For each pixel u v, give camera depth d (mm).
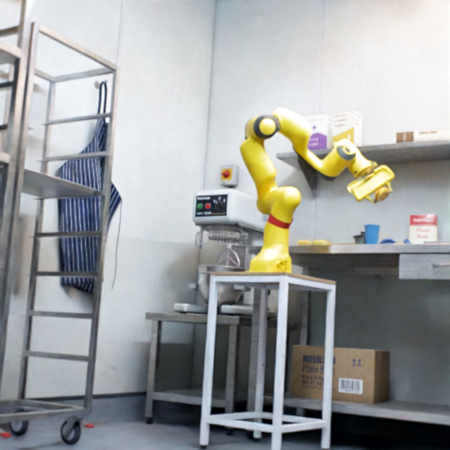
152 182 4116
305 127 3186
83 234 3091
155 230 4127
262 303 3407
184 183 4389
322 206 4131
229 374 3516
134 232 3964
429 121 3892
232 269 3811
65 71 3541
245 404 3593
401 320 3794
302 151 3252
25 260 3286
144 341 4012
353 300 3946
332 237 4069
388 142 3991
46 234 3201
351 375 3368
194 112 4505
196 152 4511
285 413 3954
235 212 3802
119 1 3910
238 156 4476
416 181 3875
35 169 3354
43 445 2870
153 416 3724
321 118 3990
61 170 3461
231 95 4577
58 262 3464
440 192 3799
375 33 4138
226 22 4690
